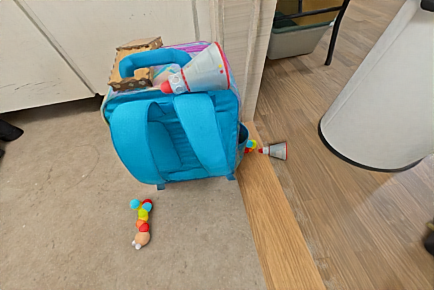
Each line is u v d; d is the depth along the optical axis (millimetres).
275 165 585
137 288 420
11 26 512
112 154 691
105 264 458
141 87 259
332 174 545
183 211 522
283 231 458
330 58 887
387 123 415
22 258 488
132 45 299
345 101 505
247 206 510
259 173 568
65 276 451
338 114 536
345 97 507
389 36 373
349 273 396
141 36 585
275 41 903
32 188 631
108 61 638
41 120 880
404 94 362
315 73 882
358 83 456
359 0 1449
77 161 687
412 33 324
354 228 449
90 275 446
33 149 756
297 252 427
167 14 544
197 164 475
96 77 683
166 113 305
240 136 550
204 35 631
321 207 489
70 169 666
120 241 489
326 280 393
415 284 374
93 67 649
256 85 564
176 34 596
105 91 742
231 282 408
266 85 863
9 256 495
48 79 661
